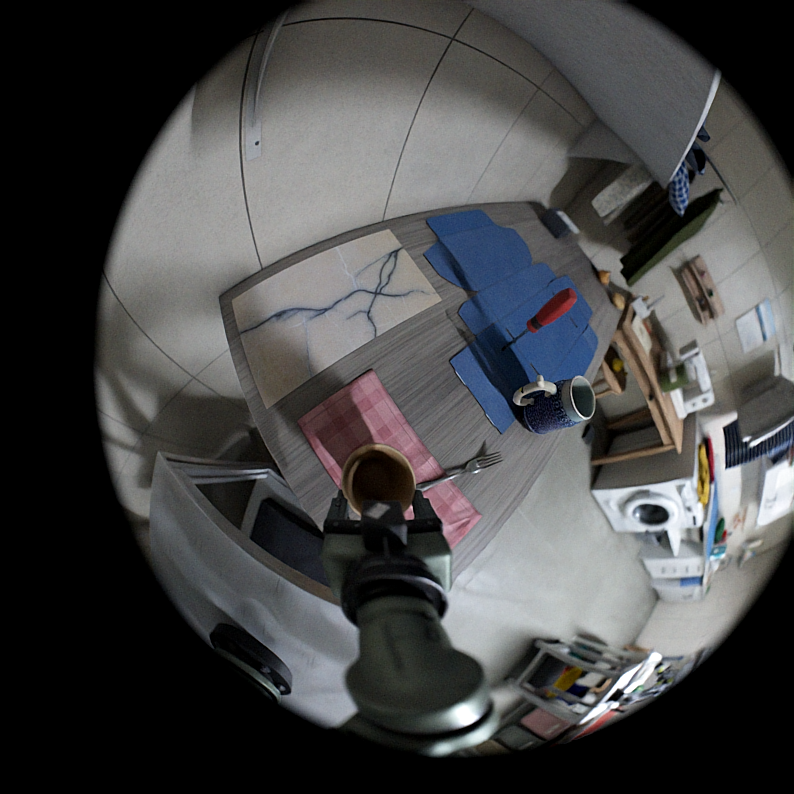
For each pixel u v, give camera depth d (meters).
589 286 0.834
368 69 0.147
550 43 0.126
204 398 0.371
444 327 0.458
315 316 0.350
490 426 0.425
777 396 0.389
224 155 0.104
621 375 1.352
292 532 0.528
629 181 0.619
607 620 1.042
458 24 0.112
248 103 0.071
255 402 0.259
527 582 1.018
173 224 0.090
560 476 1.398
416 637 0.057
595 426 1.726
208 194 0.124
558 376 0.550
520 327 0.549
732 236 0.546
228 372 0.421
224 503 0.537
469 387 0.432
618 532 1.456
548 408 0.379
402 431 0.352
